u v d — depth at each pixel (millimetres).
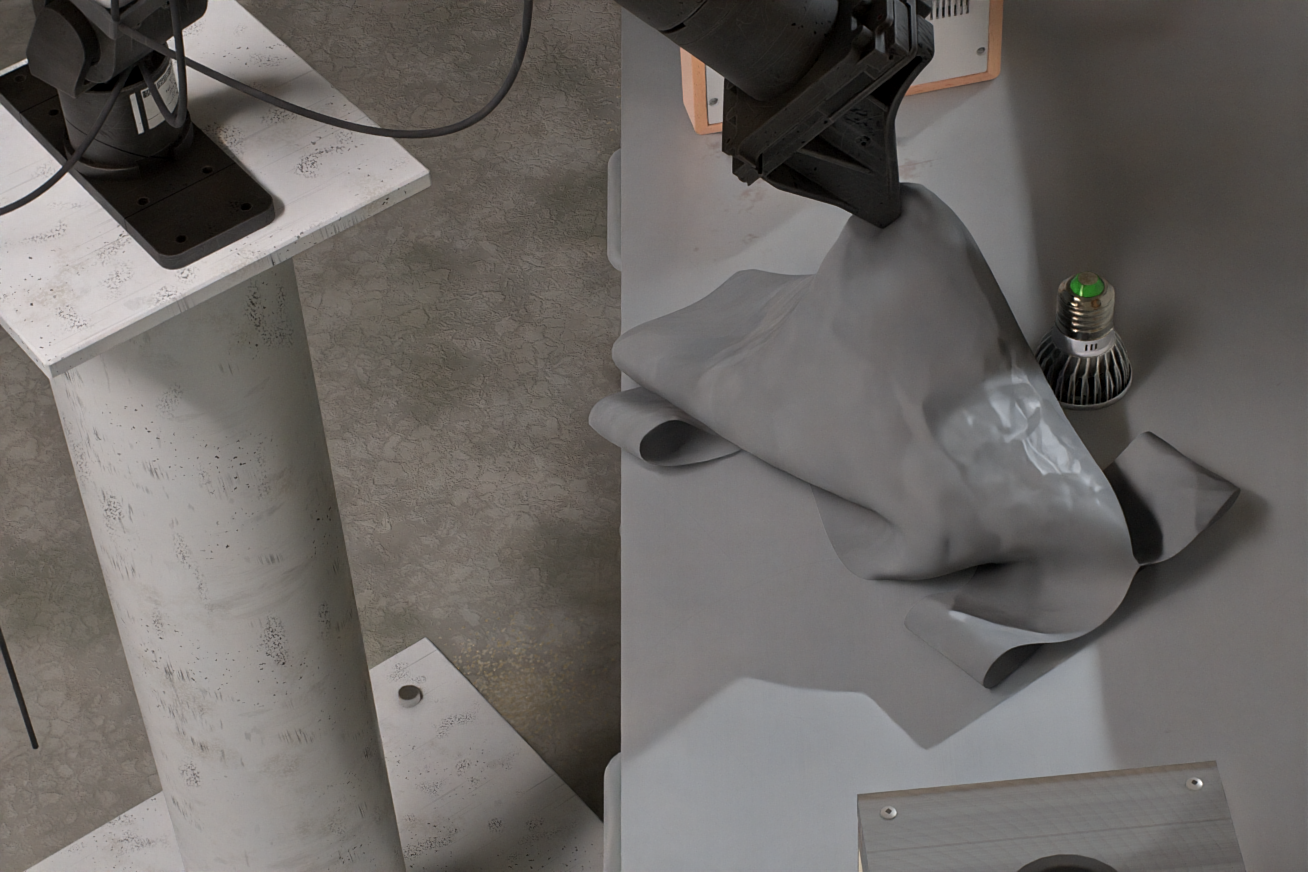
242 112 1590
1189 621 1232
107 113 1480
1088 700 1204
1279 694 1201
